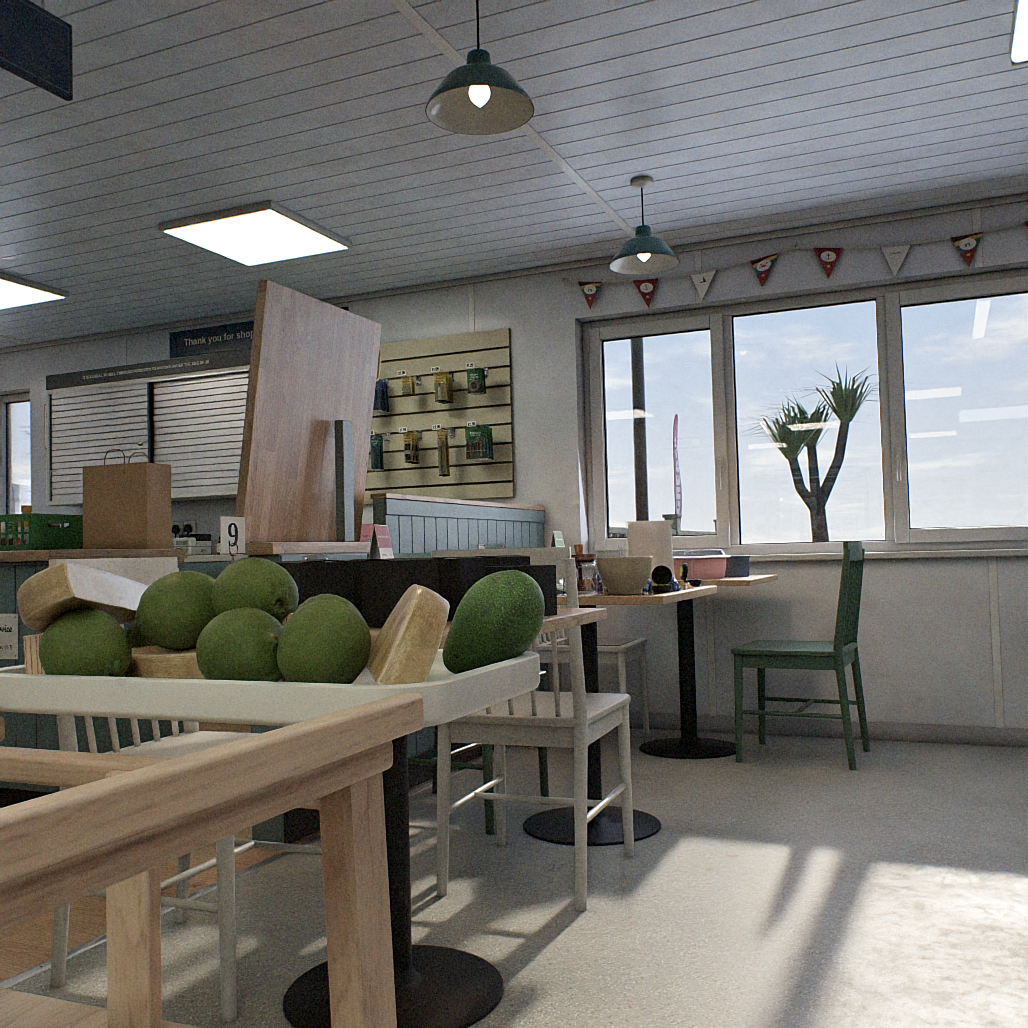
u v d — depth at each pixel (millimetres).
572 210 4216
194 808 406
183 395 5689
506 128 2621
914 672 4275
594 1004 1865
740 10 2682
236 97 3109
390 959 586
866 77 3085
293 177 3772
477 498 5123
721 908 2345
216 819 449
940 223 4283
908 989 1894
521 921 2296
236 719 643
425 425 5257
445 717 622
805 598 4467
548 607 1927
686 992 1906
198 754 422
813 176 3904
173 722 2303
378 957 573
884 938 2142
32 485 6446
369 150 3540
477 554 2453
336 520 3343
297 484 3247
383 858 586
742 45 2869
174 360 5674
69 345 6347
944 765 3791
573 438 4939
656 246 3765
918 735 4257
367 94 3112
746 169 3809
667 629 4719
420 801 3444
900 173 3893
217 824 449
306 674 661
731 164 3756
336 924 561
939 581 4245
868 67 3020
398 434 5323
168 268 4902
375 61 2906
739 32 2796
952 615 4221
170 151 3504
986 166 3842
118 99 3102
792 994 1885
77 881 375
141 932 623
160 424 5753
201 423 5631
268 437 3086
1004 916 2250
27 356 6497
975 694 4177
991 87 3175
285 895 2515
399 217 4247
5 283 4961
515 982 1970
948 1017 1778
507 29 2748
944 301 4383
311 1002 1877
